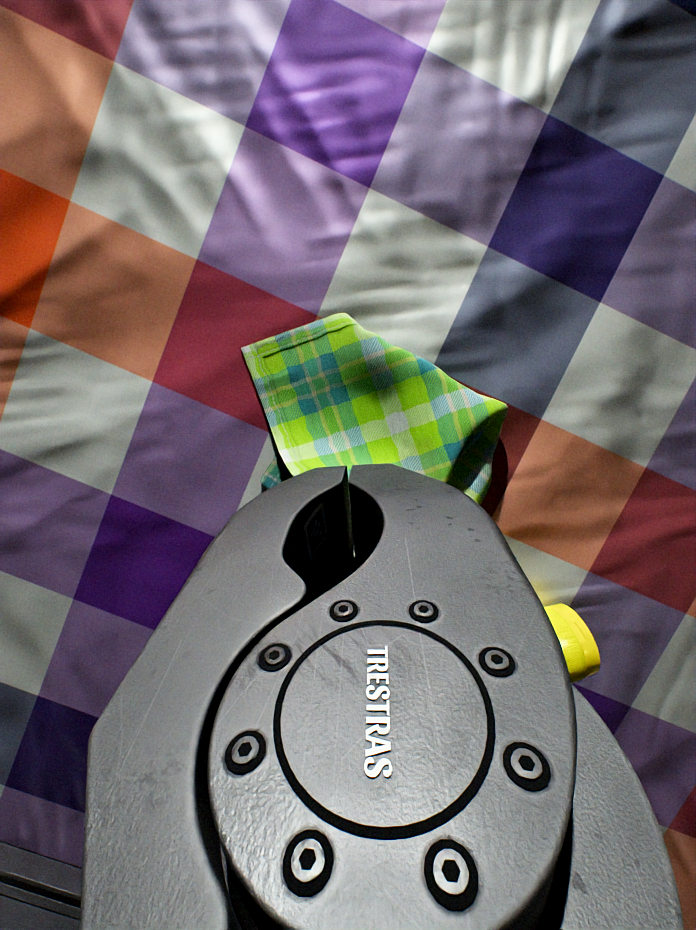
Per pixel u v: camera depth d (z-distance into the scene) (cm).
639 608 25.1
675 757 26.7
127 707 5.1
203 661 5.7
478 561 7.2
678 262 22.1
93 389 22.5
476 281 22.0
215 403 22.7
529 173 21.3
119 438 22.9
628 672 25.7
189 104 20.5
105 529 23.7
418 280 22.0
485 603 6.3
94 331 22.0
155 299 21.9
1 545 23.7
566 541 24.4
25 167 20.8
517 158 21.2
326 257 21.7
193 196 21.1
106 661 25.0
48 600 24.3
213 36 20.1
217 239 21.5
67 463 23.1
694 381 23.1
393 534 8.2
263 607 6.6
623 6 20.2
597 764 5.3
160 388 22.6
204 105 20.5
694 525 24.4
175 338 22.2
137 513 23.6
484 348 22.6
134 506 23.5
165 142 20.7
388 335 22.4
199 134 20.7
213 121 20.6
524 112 20.8
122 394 22.6
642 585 24.9
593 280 22.1
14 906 24.1
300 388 22.6
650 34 20.4
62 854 27.0
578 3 20.2
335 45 20.2
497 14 20.2
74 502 23.4
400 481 11.4
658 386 23.1
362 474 12.6
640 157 21.3
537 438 23.4
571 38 20.4
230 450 23.2
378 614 6.3
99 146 20.7
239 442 23.1
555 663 5.2
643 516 24.2
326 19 20.1
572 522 24.2
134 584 24.3
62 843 26.9
